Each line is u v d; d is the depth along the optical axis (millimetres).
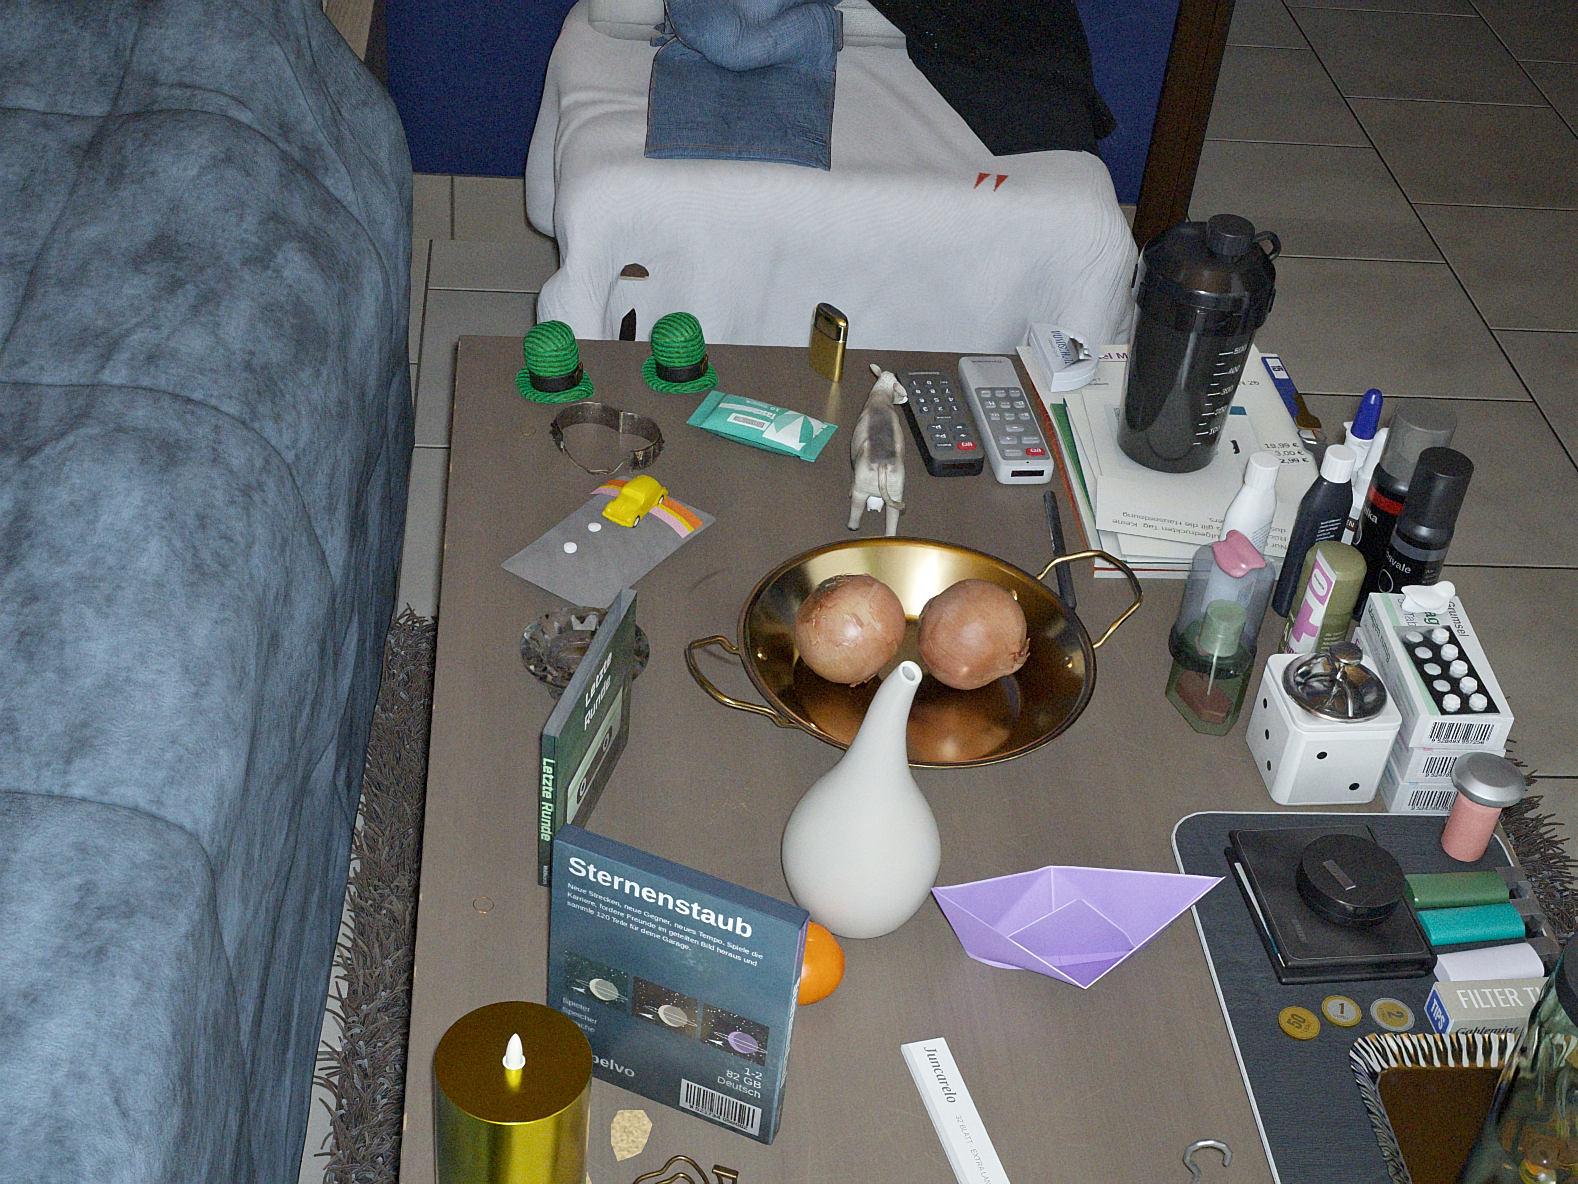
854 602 1435
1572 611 2387
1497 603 2386
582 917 1124
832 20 2100
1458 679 1406
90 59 1845
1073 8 2194
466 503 1601
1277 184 3142
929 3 2118
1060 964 1293
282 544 1455
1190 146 2794
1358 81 3454
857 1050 1229
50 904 1105
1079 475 1670
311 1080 1565
